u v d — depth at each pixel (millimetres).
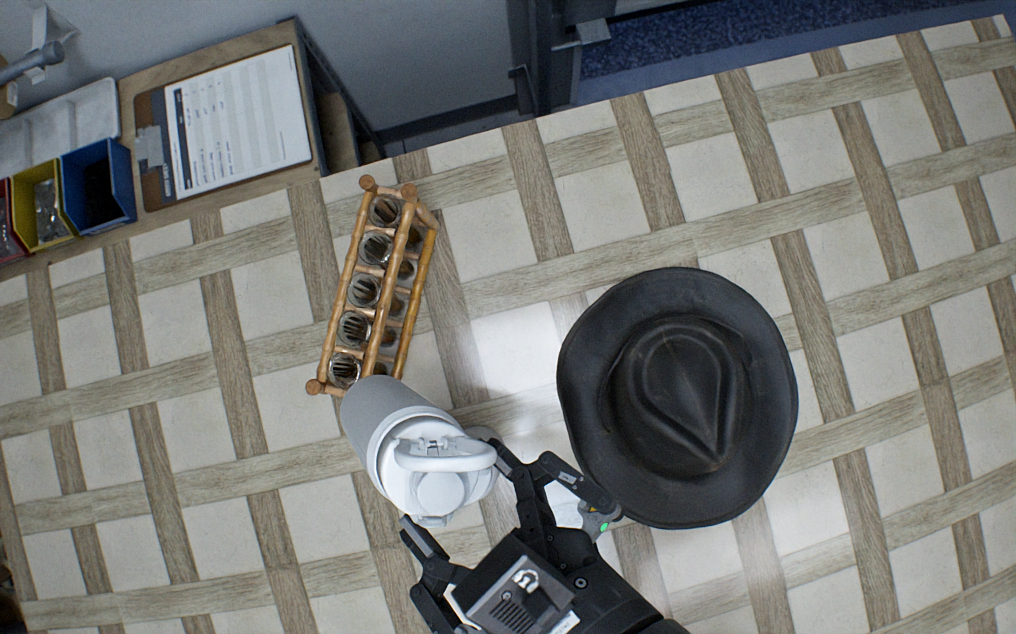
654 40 2011
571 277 1006
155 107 1205
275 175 1176
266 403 993
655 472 935
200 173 1179
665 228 1012
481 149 1042
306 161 1174
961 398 951
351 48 1437
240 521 966
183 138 1192
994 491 924
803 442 954
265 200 1043
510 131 1044
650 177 1025
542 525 418
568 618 356
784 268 995
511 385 985
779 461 945
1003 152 1009
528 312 1000
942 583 906
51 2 974
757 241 1003
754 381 951
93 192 1169
